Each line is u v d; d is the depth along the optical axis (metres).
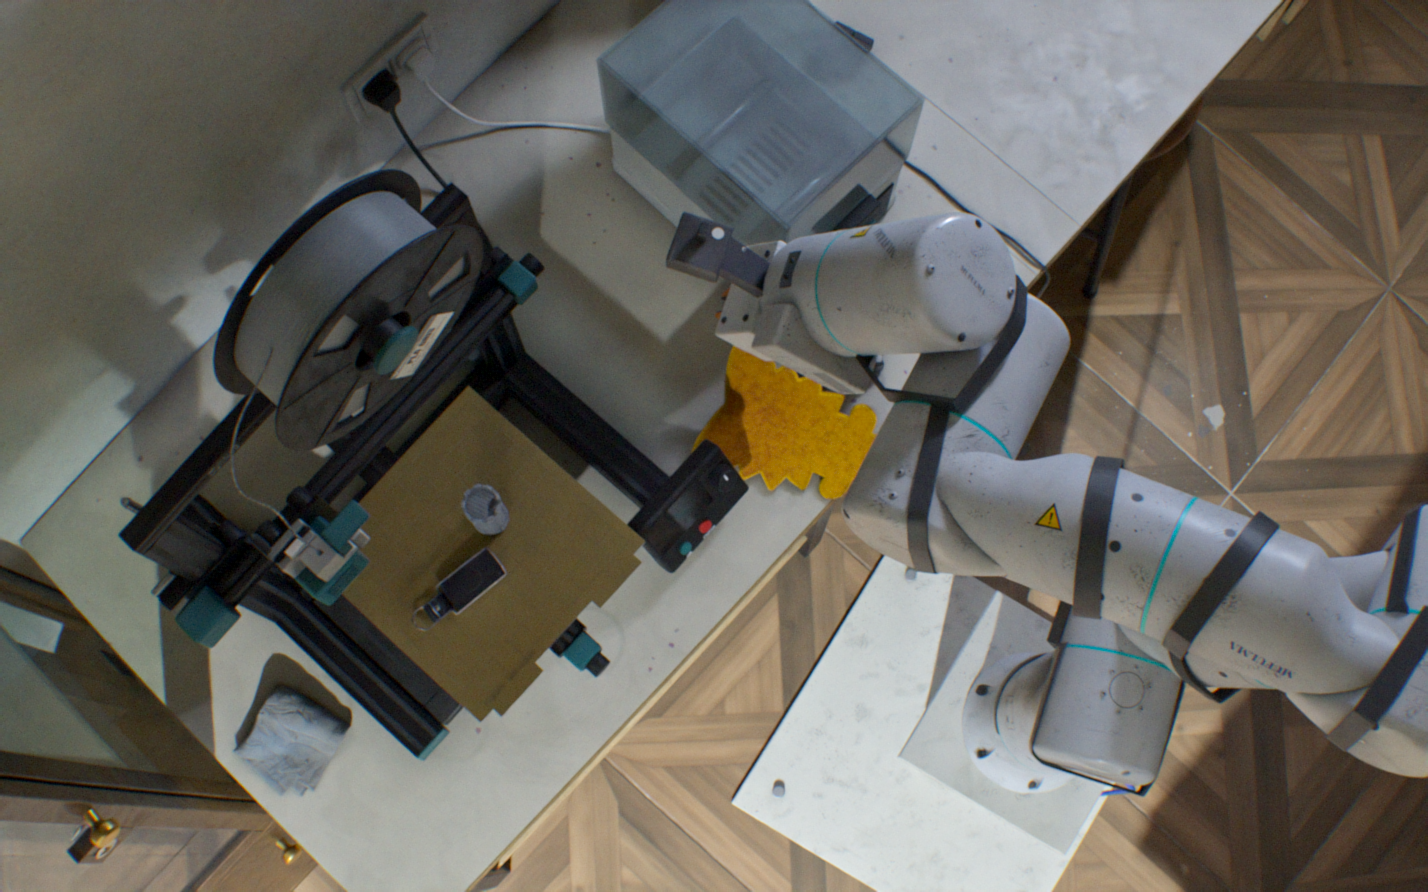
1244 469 2.445
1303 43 2.626
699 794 2.325
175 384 1.679
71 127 1.217
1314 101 2.599
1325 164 2.571
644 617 1.624
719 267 1.225
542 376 1.630
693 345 1.691
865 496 1.132
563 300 1.702
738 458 1.644
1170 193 2.554
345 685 1.555
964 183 1.737
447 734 1.579
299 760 1.581
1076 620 1.396
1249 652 1.035
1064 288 2.513
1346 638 1.015
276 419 1.028
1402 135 2.587
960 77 1.768
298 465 1.658
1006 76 1.769
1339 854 2.302
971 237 1.107
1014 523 1.096
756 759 2.338
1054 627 1.423
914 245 1.093
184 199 1.448
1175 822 2.316
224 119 1.406
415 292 1.069
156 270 1.498
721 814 2.319
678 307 1.701
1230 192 2.556
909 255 1.093
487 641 1.506
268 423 1.669
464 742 1.592
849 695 2.348
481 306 1.398
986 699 1.721
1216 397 2.472
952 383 1.148
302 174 1.605
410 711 1.549
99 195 1.323
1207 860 2.302
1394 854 2.301
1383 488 2.439
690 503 1.567
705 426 1.643
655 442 1.667
